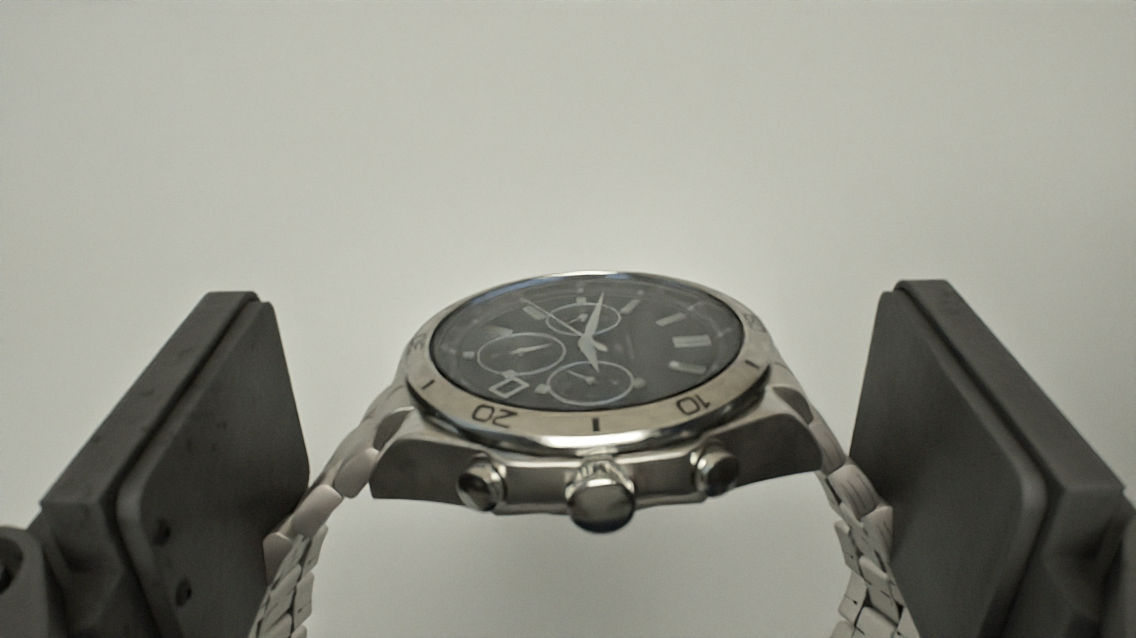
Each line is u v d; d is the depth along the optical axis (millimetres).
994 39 320
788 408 88
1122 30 321
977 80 318
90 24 322
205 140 316
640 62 319
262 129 317
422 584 295
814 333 306
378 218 312
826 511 298
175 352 86
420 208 313
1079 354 305
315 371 305
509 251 310
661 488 81
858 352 305
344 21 322
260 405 97
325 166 315
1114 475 67
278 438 102
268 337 99
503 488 81
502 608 294
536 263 310
